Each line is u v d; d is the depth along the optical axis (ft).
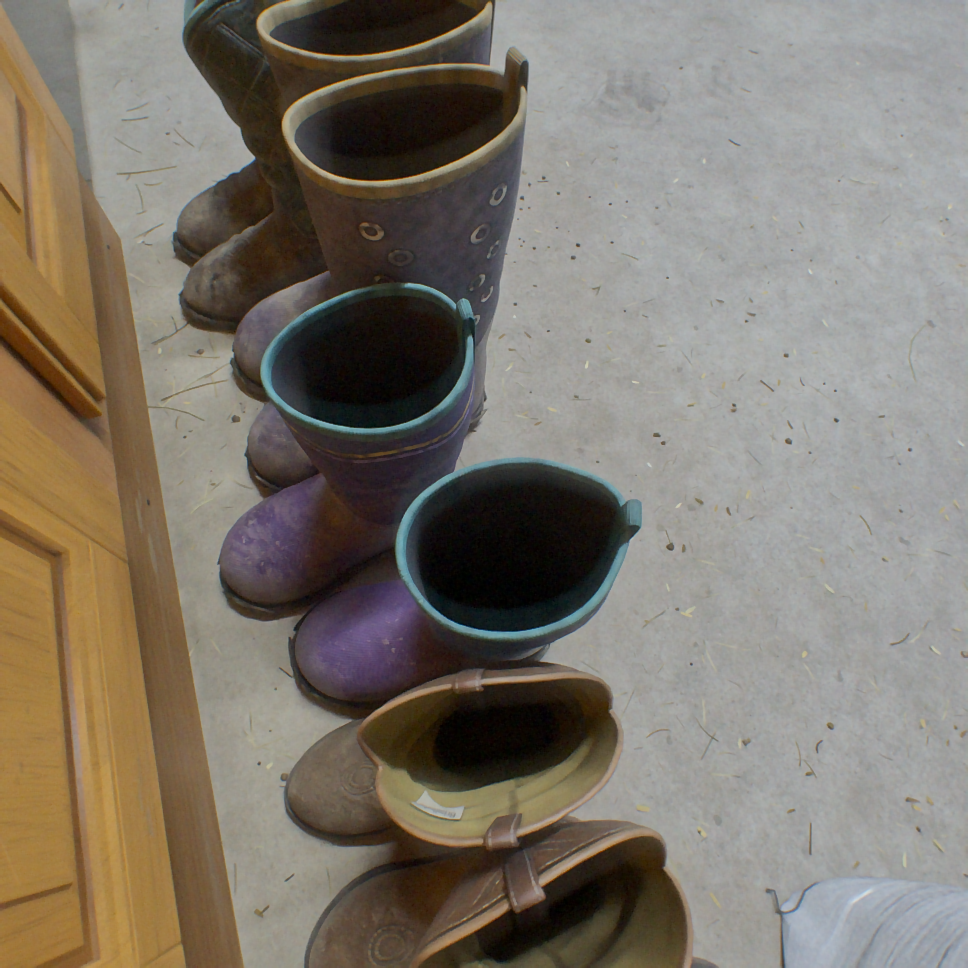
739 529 1.855
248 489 1.831
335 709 1.576
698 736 1.592
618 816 1.502
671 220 2.422
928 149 2.705
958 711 1.653
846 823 1.520
